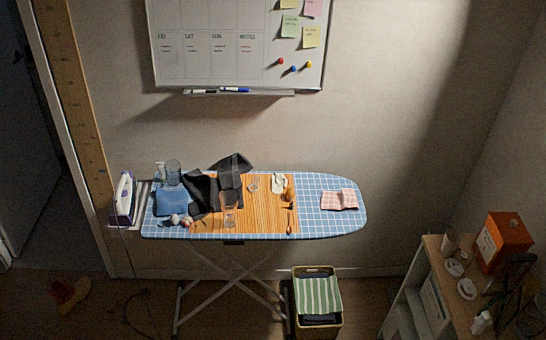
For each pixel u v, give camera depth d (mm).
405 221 2135
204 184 1701
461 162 1877
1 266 2248
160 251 2199
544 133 1391
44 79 1473
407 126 1725
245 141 1740
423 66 1537
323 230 1557
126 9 1341
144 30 1396
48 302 2170
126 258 2232
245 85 1554
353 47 1479
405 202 2037
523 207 1514
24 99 2425
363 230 2161
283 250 2235
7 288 2208
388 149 1804
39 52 1400
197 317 2188
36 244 2471
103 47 1424
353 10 1386
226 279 2377
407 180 1936
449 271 1435
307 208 1642
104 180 1829
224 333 2126
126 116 1625
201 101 1601
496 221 1380
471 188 1922
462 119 1711
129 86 1537
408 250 2307
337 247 2244
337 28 1429
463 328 1270
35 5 1289
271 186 1728
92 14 1341
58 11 1311
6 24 2171
